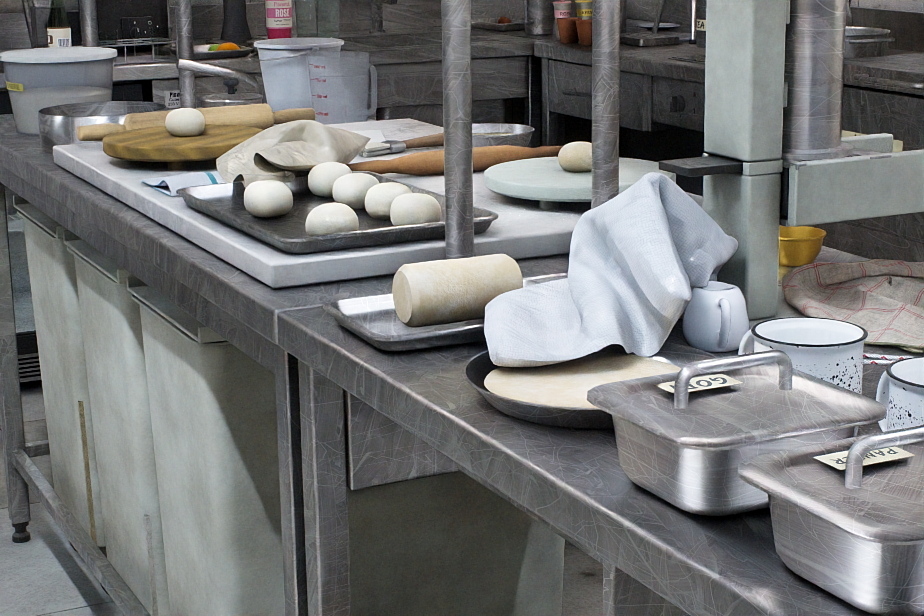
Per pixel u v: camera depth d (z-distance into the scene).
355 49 4.720
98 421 2.895
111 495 2.890
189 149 2.482
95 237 2.545
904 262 1.769
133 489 2.738
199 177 2.312
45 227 3.018
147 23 4.695
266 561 2.372
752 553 1.119
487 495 2.509
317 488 1.792
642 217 1.522
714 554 1.118
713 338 1.590
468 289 1.678
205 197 2.243
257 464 2.331
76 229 2.651
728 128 1.661
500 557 2.545
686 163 1.652
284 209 2.117
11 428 3.408
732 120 1.653
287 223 2.089
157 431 2.542
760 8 1.606
